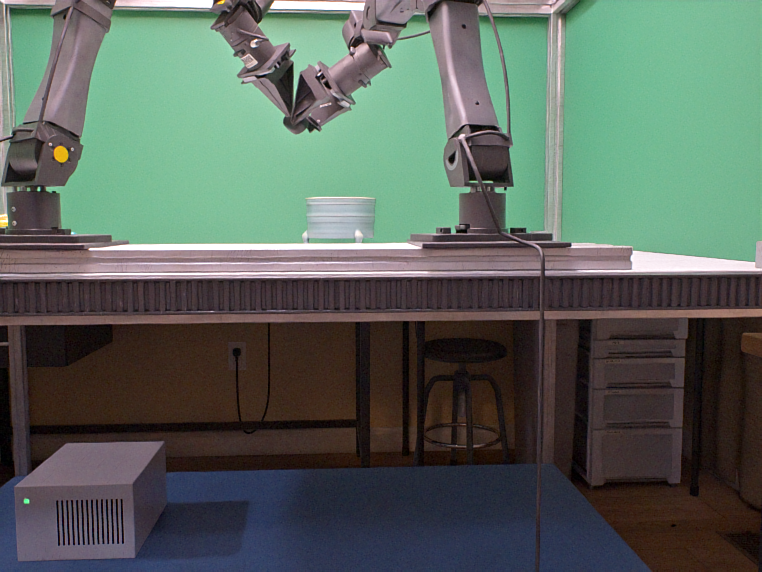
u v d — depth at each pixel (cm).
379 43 130.2
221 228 199.7
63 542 148.0
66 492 147.2
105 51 193.5
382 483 191.7
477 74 101.1
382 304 86.2
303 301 85.7
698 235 126.2
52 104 93.1
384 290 86.1
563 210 200.1
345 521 167.4
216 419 284.8
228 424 278.1
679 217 133.1
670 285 88.7
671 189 136.2
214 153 197.8
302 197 200.4
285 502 178.8
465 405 253.4
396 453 287.3
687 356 283.7
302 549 153.1
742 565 193.2
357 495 183.3
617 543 155.7
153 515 164.5
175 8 191.2
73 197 196.4
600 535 159.7
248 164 198.6
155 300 84.6
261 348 283.5
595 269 92.0
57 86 94.3
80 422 281.3
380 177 201.3
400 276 86.0
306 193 200.4
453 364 289.3
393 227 202.8
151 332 280.0
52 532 147.7
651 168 144.6
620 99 159.9
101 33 98.5
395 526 164.6
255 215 200.0
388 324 286.0
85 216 197.0
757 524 219.3
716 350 258.4
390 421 289.6
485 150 95.9
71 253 87.4
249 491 186.2
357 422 278.4
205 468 270.1
